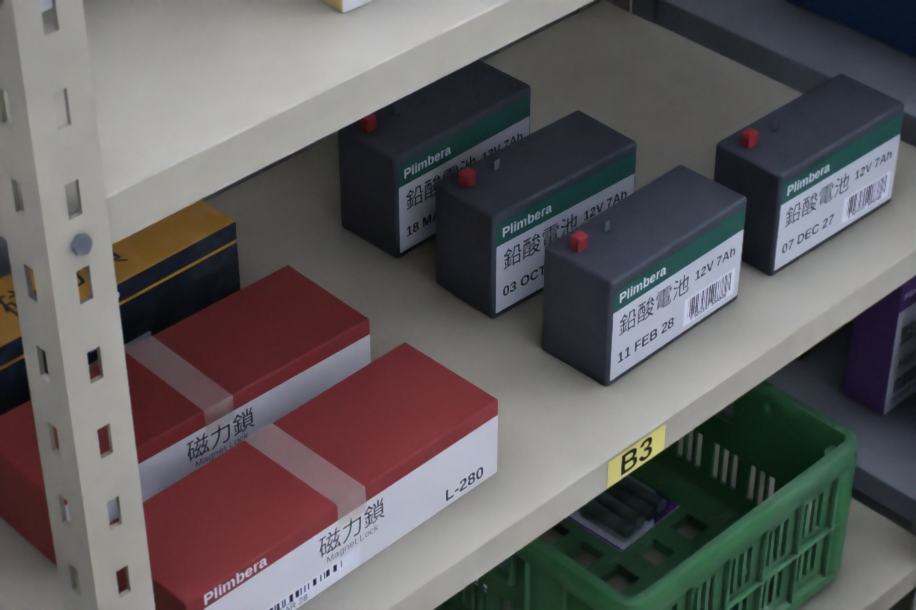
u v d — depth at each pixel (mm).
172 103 1112
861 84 1712
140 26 1175
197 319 1518
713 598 1812
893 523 2030
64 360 1068
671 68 1915
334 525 1372
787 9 1998
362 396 1450
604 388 1559
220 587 1312
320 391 1516
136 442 1413
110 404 1106
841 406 2167
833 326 1653
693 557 1750
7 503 1430
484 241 1587
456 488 1457
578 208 1632
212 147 1082
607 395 1553
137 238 1579
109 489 1134
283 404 1493
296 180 1774
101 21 1180
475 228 1589
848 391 2176
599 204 1648
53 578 1405
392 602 1387
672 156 1801
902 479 2080
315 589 1387
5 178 1027
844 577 1973
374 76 1146
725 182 1657
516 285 1622
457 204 1593
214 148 1083
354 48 1156
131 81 1129
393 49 1155
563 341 1570
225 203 1748
